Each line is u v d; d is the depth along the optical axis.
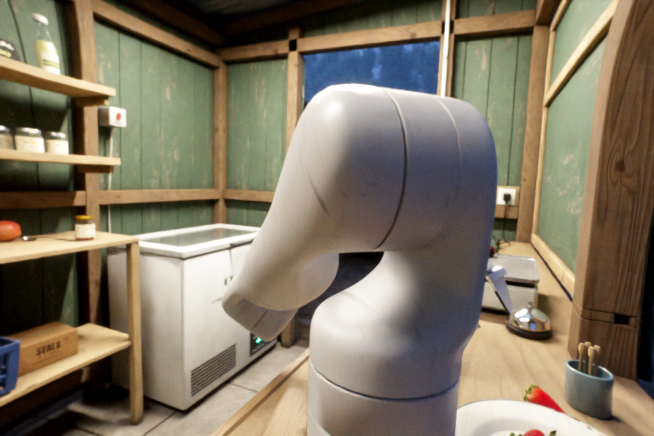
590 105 1.011
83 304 1.873
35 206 1.603
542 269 1.320
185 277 1.721
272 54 2.442
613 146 0.566
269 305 0.386
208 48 2.579
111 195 1.924
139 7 2.039
